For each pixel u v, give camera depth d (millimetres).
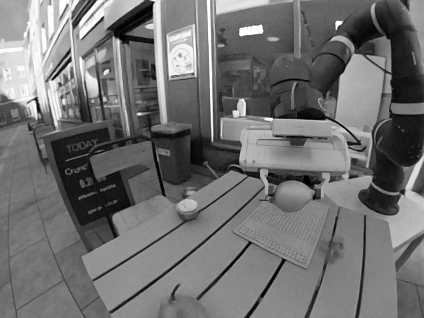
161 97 2107
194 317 186
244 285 278
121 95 2707
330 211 446
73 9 2910
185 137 1927
